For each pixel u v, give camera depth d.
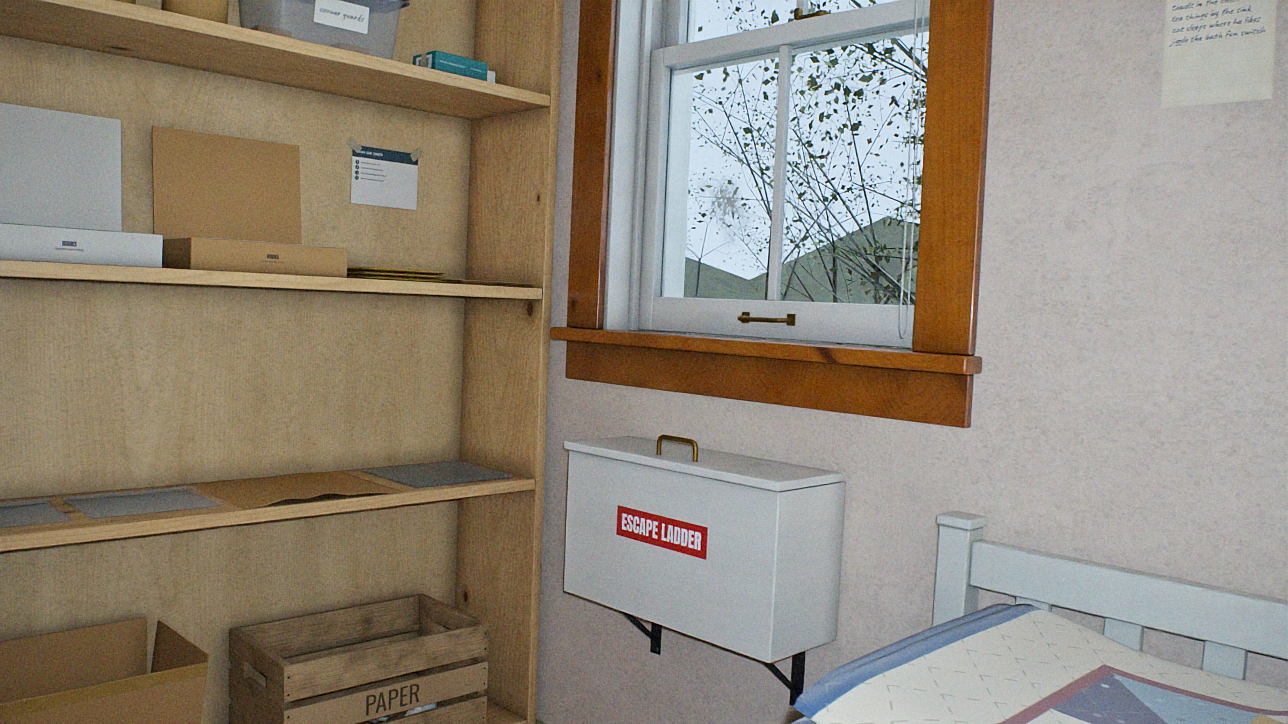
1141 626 1.165
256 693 1.759
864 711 0.863
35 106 1.566
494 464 2.108
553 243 1.997
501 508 2.092
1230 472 1.156
